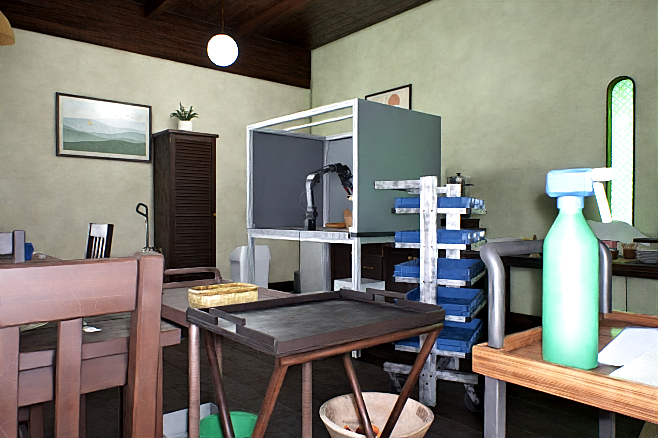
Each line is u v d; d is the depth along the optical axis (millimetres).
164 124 5318
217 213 5731
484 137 4586
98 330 1081
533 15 4217
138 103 5139
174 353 3543
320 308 1335
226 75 5789
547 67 4126
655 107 3524
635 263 3052
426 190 2539
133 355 784
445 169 4926
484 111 4585
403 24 5342
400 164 3637
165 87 5322
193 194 5073
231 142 5840
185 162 5002
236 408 2542
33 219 4538
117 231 5016
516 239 4066
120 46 4991
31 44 4515
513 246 742
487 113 4561
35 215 4548
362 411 1367
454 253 3132
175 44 5384
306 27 5775
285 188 4682
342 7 5217
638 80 3606
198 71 5564
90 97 4821
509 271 4330
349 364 1413
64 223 4703
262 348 937
